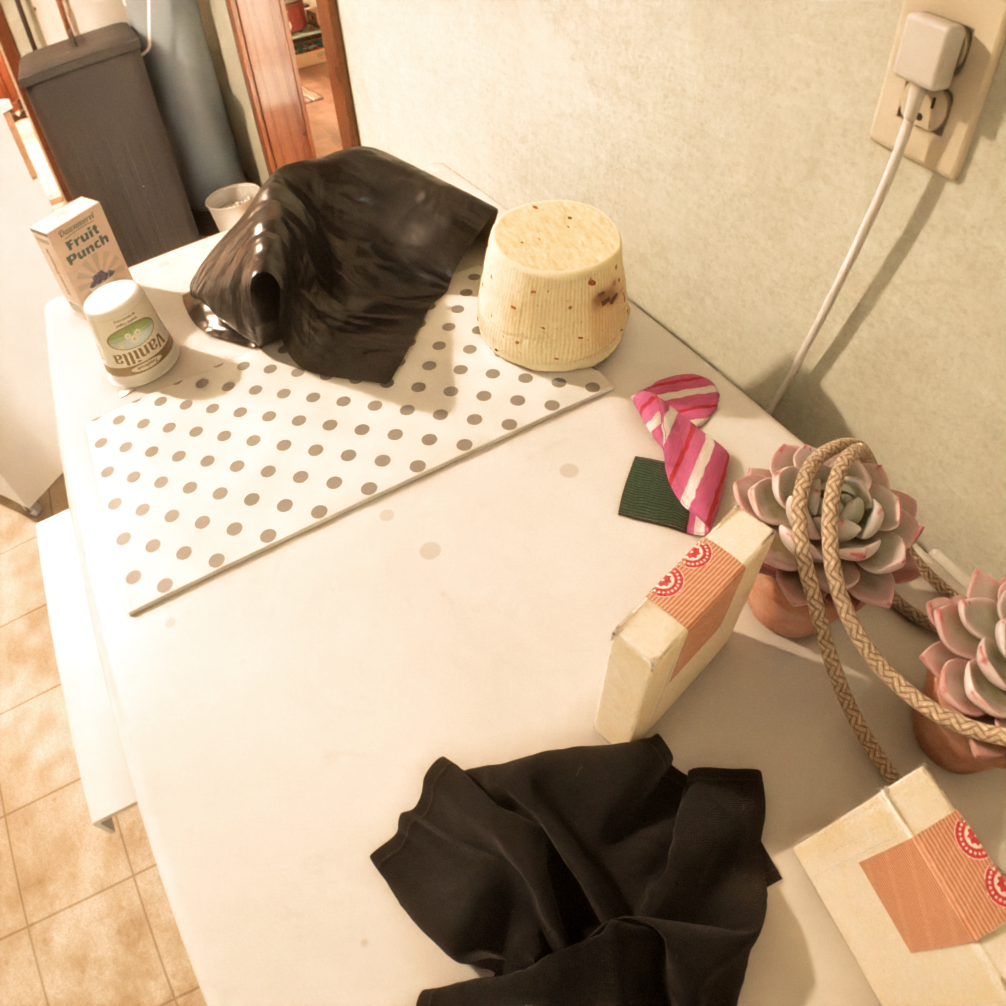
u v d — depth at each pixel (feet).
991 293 1.261
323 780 1.152
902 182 1.324
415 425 1.679
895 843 0.763
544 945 0.950
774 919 0.983
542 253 1.597
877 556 1.074
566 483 1.565
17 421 4.595
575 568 1.420
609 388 1.749
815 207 1.561
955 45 1.021
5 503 5.292
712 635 1.109
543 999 0.851
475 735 1.202
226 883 1.037
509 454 1.626
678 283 2.160
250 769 1.164
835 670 1.064
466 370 1.804
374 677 1.277
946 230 1.287
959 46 1.028
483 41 2.442
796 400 1.930
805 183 1.552
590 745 1.184
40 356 4.630
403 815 1.078
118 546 1.470
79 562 1.482
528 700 1.241
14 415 4.555
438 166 2.646
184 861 1.057
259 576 1.426
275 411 1.731
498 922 0.987
